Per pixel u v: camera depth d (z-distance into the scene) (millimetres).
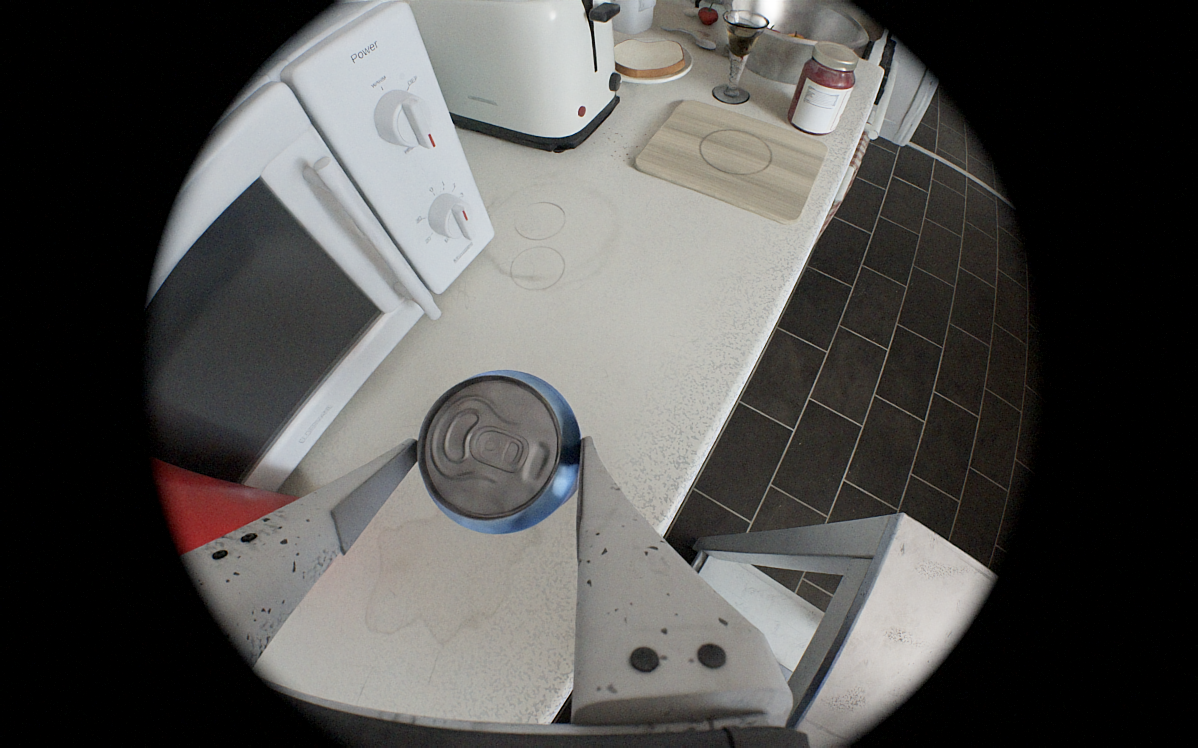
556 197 483
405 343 410
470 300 427
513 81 435
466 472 140
